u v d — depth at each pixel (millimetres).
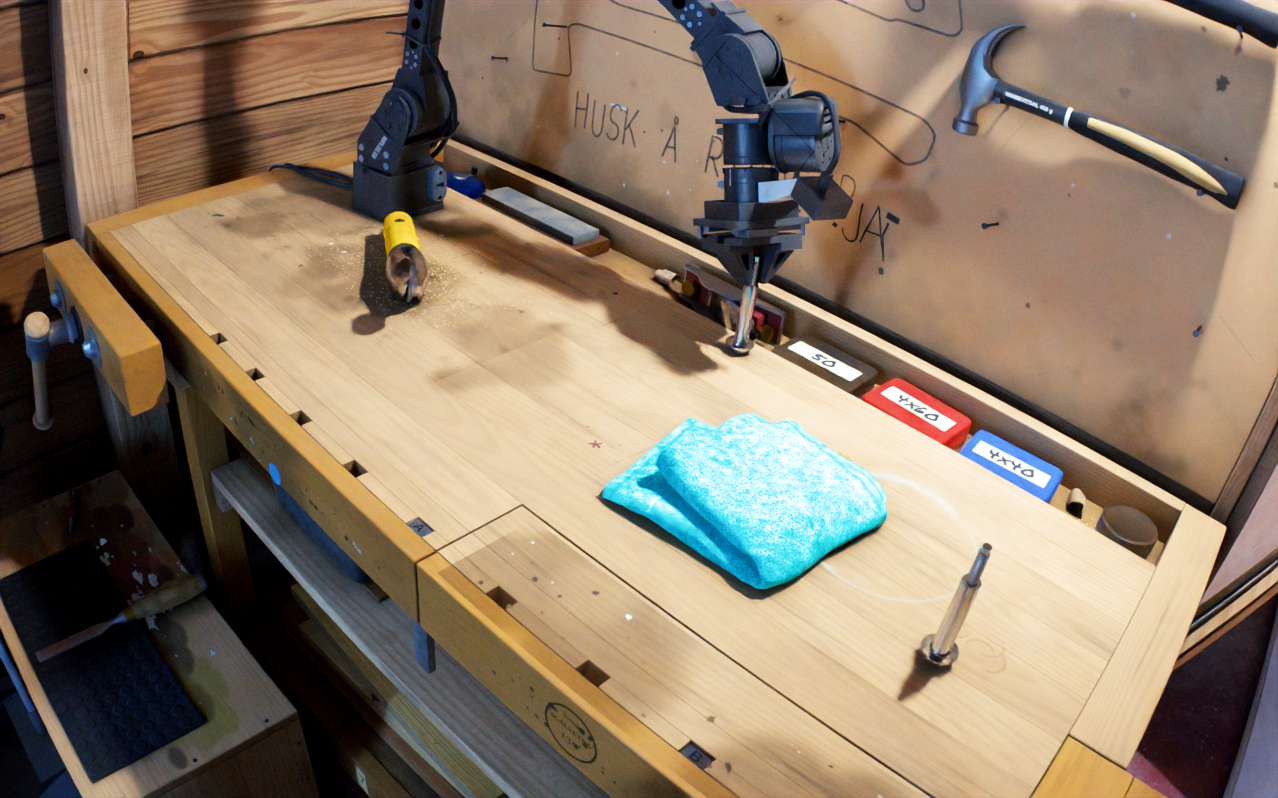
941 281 1037
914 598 717
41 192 1163
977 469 880
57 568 1102
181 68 1257
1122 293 883
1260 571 1402
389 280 994
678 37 1170
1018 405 1031
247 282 1029
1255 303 778
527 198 1361
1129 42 781
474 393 891
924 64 952
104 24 1041
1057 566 765
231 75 1331
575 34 1292
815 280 1162
